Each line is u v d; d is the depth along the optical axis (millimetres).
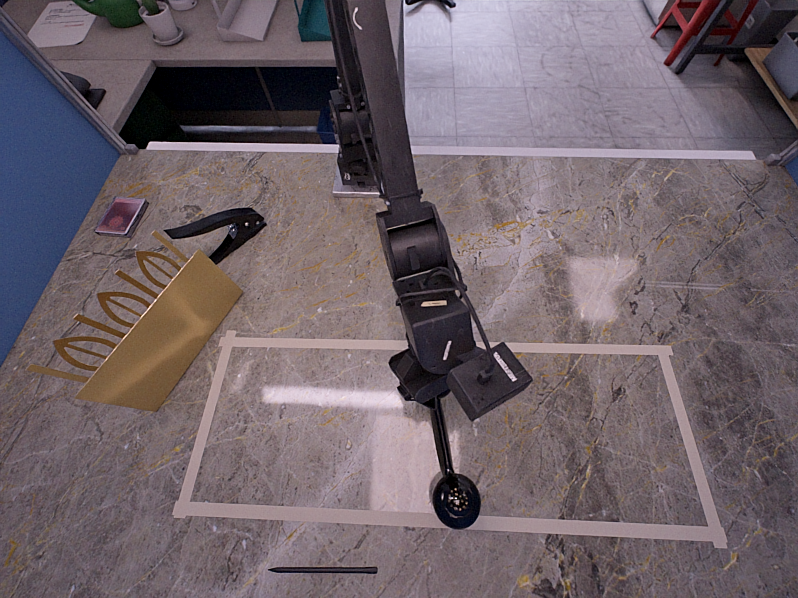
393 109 313
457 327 334
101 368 433
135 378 487
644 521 475
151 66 1094
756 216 697
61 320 626
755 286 629
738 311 608
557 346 586
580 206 718
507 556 461
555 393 552
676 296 623
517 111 2051
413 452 519
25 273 622
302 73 1715
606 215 706
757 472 498
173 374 553
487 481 500
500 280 645
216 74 1733
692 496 487
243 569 460
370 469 510
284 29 1157
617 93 2105
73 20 1204
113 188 765
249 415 547
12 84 593
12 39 585
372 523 480
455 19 2503
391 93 308
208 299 564
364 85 303
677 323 600
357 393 559
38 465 521
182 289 507
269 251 683
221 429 538
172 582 455
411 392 410
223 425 541
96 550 473
